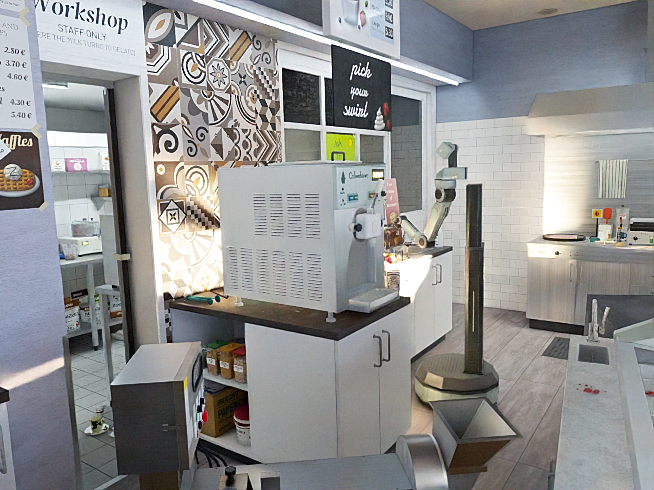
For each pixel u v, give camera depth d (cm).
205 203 330.3
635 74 501.5
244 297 286.9
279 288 270.7
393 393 292.6
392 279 295.9
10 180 202.0
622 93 463.5
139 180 297.7
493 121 584.1
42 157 211.7
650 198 506.3
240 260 285.2
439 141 623.6
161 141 300.4
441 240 486.6
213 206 336.0
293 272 264.3
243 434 294.8
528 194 572.2
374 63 290.3
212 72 329.6
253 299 309.2
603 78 517.3
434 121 619.6
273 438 274.1
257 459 283.3
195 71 318.3
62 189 535.1
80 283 556.2
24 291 208.5
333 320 258.0
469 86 594.7
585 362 193.2
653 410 178.3
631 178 513.4
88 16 259.8
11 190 202.5
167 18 299.6
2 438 184.1
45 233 214.2
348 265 267.4
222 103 338.0
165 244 306.4
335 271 249.1
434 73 534.8
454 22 538.7
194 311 297.8
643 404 157.9
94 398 393.6
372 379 271.5
